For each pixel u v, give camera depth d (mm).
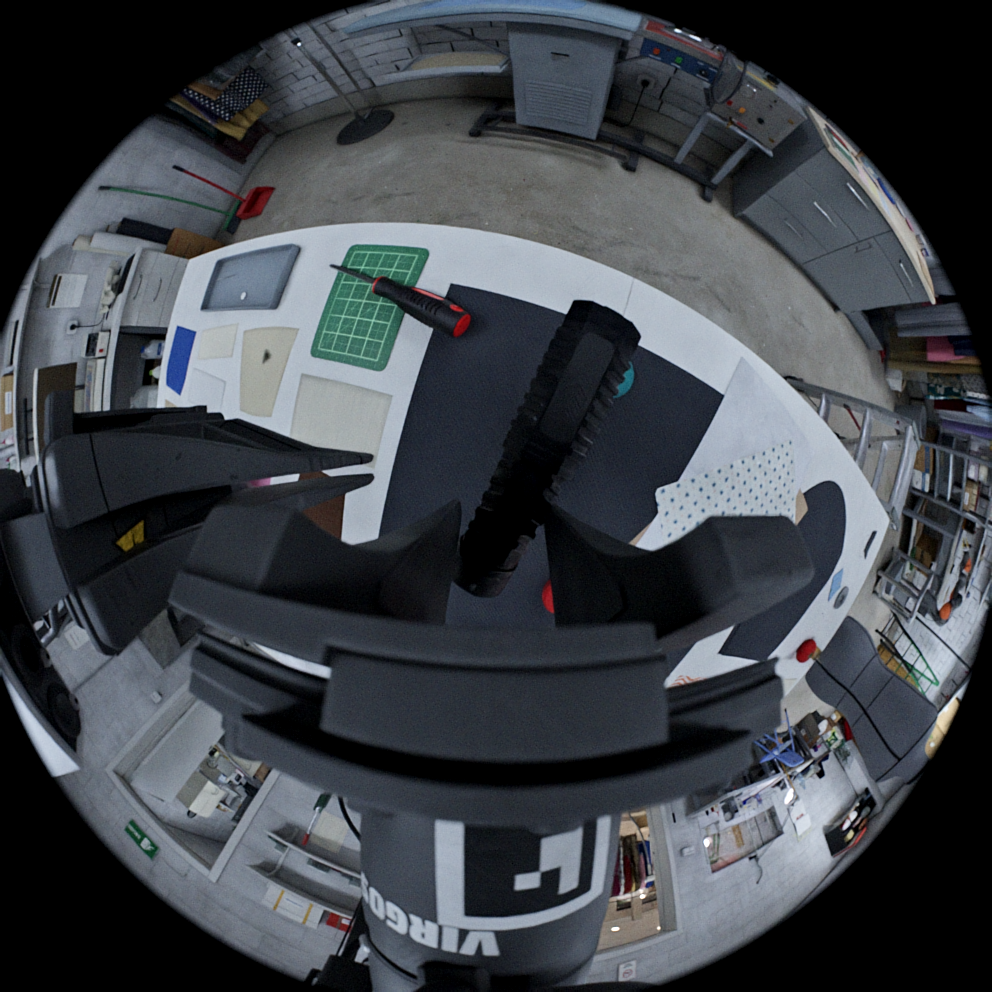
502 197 878
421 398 340
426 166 825
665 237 833
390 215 947
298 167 782
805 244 438
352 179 855
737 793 1051
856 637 341
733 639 386
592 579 71
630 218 831
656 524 346
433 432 350
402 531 89
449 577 124
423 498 376
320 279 303
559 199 850
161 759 644
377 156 791
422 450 358
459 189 877
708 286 876
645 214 806
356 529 405
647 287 265
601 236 894
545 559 381
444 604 116
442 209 925
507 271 284
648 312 276
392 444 363
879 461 470
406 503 381
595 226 880
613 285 272
